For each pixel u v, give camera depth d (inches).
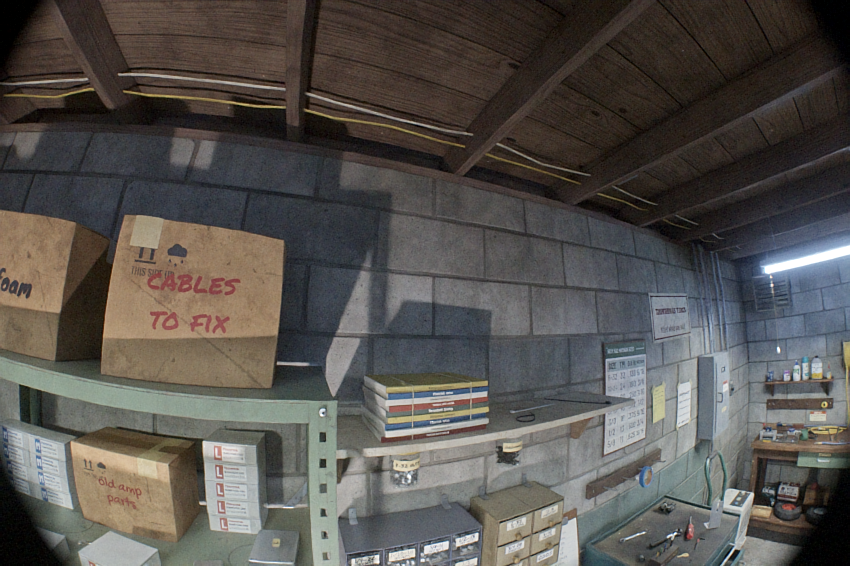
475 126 39.51
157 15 19.81
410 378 30.33
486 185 46.51
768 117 28.50
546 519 31.08
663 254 64.34
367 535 26.02
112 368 12.57
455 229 42.40
